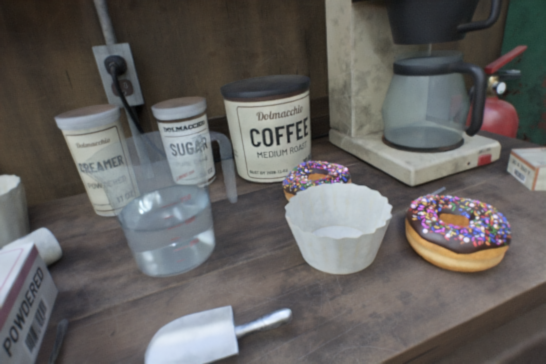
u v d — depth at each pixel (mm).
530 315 387
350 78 589
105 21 554
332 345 280
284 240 422
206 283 364
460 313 296
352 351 273
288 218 366
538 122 877
